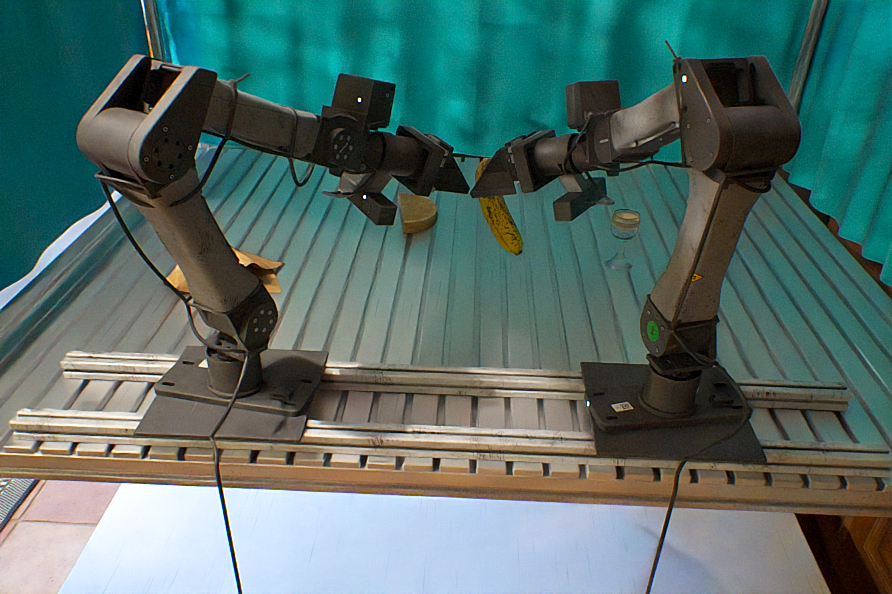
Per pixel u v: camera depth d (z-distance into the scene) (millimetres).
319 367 1019
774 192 1693
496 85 1748
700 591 1432
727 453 892
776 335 1182
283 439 894
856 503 935
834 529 1706
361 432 916
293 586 1419
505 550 1505
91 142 718
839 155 1543
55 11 1329
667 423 929
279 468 924
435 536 1531
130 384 1034
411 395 1047
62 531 1800
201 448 927
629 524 1572
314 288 1272
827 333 1191
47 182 1364
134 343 1118
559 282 1311
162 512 1568
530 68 1742
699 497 949
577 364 1101
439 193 1669
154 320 1174
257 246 1400
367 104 958
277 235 1442
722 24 1677
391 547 1504
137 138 690
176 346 1135
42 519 1830
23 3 1250
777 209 1611
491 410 1005
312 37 1716
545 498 950
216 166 1743
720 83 787
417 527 1550
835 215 1574
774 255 1422
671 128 838
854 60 1486
